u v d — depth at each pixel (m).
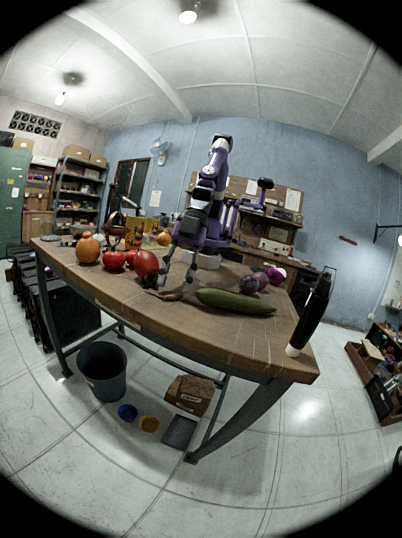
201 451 0.316
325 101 0.903
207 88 1.450
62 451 0.206
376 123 0.615
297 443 0.423
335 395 0.720
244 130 2.084
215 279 0.462
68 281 0.359
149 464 0.327
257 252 1.700
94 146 2.887
